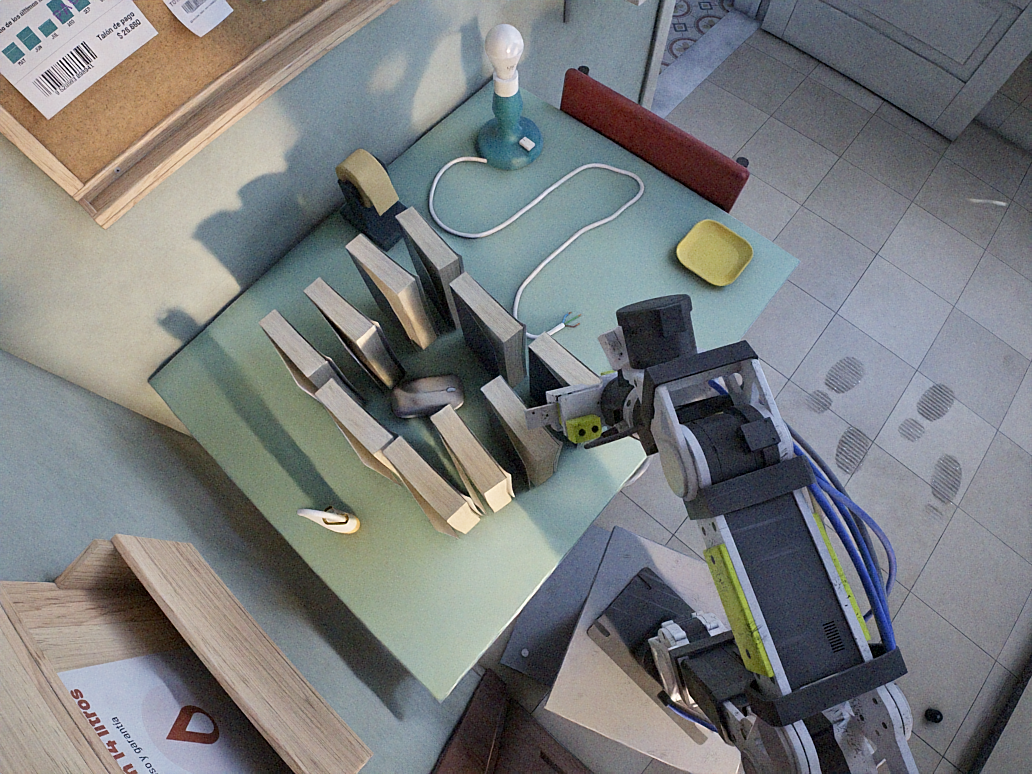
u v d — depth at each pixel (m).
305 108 0.777
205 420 0.829
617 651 0.717
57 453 0.551
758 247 0.891
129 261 0.709
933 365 1.582
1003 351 1.586
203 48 0.597
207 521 0.755
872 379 1.577
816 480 0.347
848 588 0.323
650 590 0.742
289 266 0.920
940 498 1.445
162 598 0.381
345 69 0.786
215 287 0.863
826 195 1.814
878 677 0.300
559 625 1.377
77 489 0.528
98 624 0.377
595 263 0.893
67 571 0.375
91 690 0.311
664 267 0.885
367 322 0.674
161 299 0.791
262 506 0.778
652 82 1.636
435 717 0.805
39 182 0.553
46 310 0.652
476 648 0.701
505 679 1.349
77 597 0.382
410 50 0.857
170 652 0.406
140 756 0.299
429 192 0.960
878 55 1.854
